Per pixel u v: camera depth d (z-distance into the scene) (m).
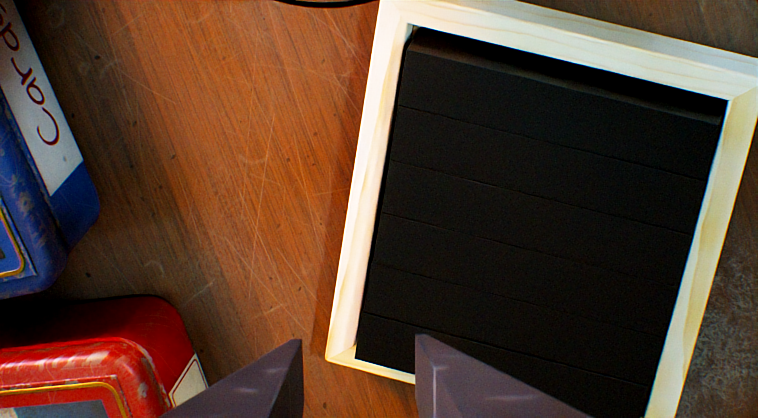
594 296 0.603
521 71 0.576
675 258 0.589
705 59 0.570
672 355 0.618
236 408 0.228
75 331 0.661
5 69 0.617
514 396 0.230
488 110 0.580
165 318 0.666
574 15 0.584
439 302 0.619
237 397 0.232
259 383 0.238
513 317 0.614
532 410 0.224
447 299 0.617
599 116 0.572
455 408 0.228
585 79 0.577
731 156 0.578
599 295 0.602
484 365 0.244
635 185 0.580
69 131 0.648
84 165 0.655
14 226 0.616
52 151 0.635
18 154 0.611
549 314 0.610
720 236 0.592
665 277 0.593
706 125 0.564
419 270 0.615
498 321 0.616
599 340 0.610
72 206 0.641
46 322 0.675
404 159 0.596
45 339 0.662
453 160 0.592
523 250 0.601
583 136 0.576
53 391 0.645
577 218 0.591
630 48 0.570
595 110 0.571
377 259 0.617
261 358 0.250
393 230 0.610
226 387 0.237
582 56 0.575
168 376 0.658
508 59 0.582
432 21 0.582
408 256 0.613
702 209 0.589
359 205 0.620
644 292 0.597
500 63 0.578
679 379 0.622
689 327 0.611
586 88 0.572
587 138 0.576
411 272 0.616
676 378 0.622
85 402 0.644
